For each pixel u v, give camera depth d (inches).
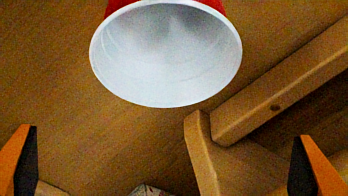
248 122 21.30
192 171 25.06
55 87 21.68
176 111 22.65
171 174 25.16
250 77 21.58
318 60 19.75
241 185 21.92
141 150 24.10
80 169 24.80
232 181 21.69
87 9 19.41
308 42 20.46
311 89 20.29
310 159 8.91
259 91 21.14
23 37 20.12
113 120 22.90
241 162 22.60
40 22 19.72
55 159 24.34
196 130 22.05
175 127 23.24
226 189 21.26
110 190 25.79
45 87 21.67
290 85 20.23
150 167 24.82
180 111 22.66
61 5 19.28
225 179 21.49
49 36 20.11
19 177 8.27
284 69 20.70
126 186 25.63
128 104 22.34
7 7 19.29
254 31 20.18
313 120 23.16
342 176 18.68
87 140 23.62
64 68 21.08
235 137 21.82
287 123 23.24
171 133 23.46
